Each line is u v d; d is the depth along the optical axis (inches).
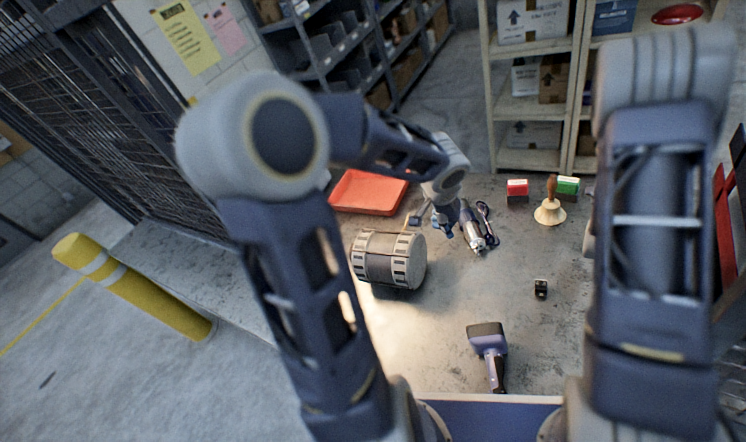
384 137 13.70
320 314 11.14
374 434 12.89
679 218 11.10
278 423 68.97
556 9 63.72
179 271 53.92
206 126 8.81
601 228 12.05
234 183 9.10
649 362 10.74
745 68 93.16
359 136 12.73
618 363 11.04
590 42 62.00
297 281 10.42
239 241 11.80
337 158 11.97
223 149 8.43
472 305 33.46
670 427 10.50
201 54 87.30
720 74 10.53
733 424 21.35
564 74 72.48
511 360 28.87
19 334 123.08
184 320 85.19
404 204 46.97
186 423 75.93
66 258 64.01
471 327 29.35
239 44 95.80
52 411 91.92
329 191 55.22
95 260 67.30
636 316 11.07
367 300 38.04
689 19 55.89
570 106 71.97
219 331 91.55
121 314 111.07
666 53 11.22
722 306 15.06
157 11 77.45
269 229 9.76
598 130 13.20
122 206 67.60
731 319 15.03
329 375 11.54
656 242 11.35
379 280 35.79
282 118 9.42
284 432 67.33
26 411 95.21
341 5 127.84
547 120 84.51
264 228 9.74
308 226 10.70
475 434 19.05
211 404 77.11
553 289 31.85
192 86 86.70
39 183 171.95
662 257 11.25
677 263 11.20
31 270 156.24
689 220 10.92
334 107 11.74
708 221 10.56
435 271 37.66
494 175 44.95
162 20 78.59
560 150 88.85
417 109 138.70
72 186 183.20
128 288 73.25
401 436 13.29
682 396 10.27
